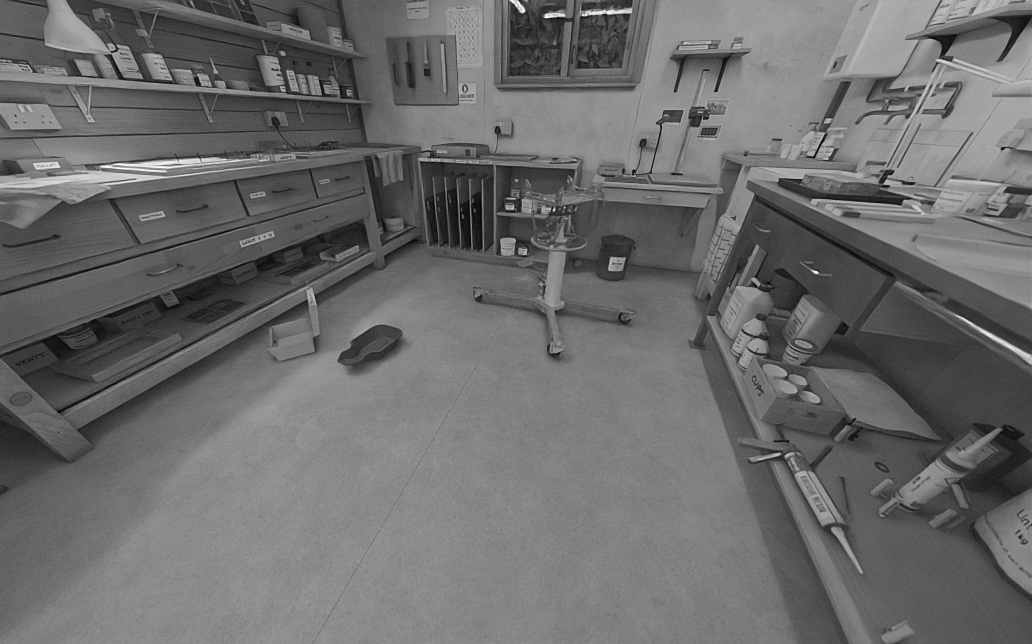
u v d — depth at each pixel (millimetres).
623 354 1848
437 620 857
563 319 2165
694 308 2318
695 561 980
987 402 1073
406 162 3136
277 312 1956
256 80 2145
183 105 1811
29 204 996
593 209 2619
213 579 926
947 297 614
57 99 1405
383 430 1375
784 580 943
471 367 1733
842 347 1558
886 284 742
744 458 1284
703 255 2789
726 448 1323
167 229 1372
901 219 873
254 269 2211
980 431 929
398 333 1905
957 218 910
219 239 1567
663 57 2221
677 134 2415
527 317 2180
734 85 2190
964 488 921
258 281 2159
